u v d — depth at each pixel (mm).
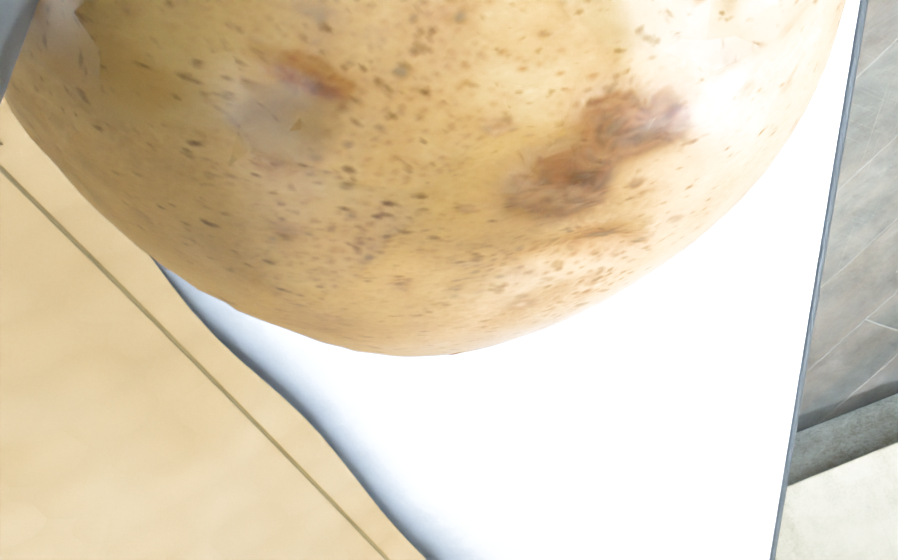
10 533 205
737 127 112
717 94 108
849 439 2270
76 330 187
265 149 97
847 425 2287
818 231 261
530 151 101
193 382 206
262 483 227
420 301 111
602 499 293
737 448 305
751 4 107
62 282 182
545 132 101
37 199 173
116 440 203
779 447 314
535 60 98
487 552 287
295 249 104
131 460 207
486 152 100
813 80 121
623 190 109
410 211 102
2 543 205
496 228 106
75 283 183
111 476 207
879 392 2306
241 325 208
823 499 2130
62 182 173
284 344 216
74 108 100
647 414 278
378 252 105
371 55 94
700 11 105
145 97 95
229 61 93
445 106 97
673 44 104
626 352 260
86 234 180
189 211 102
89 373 193
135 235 111
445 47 95
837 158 247
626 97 102
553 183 104
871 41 1662
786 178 245
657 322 257
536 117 100
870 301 2087
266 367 217
